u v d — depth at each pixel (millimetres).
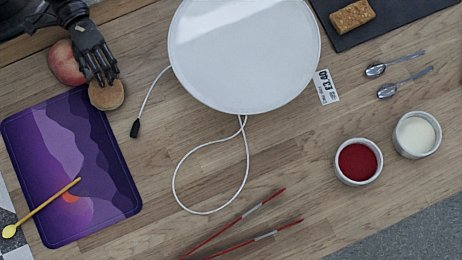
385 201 1285
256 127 1317
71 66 1260
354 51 1355
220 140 1306
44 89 1331
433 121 1282
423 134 1293
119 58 1347
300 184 1291
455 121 1324
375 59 1352
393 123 1321
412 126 1296
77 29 1244
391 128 1319
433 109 1329
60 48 1268
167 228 1269
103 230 1267
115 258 1255
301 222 1274
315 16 1372
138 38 1357
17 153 1297
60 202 1275
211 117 1320
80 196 1278
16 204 1276
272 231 1270
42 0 1822
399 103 1331
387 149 1309
